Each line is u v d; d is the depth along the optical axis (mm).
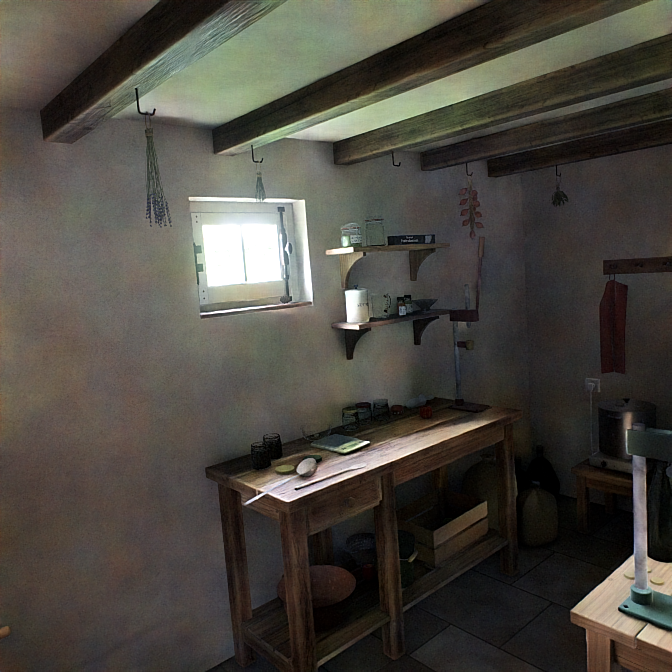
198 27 1187
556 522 3371
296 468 2354
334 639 2326
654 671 1338
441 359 3471
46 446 2049
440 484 3342
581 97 1953
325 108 1887
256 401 2620
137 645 2292
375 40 1605
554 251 3856
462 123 2284
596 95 1941
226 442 2525
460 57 1489
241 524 2465
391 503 2423
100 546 2184
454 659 2454
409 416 3023
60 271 2059
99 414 2166
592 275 3686
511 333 3954
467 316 3000
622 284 3497
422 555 2826
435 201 3386
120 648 2248
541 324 3994
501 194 3821
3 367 1952
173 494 2371
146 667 2320
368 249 2759
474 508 2988
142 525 2289
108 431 2190
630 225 3476
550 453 4067
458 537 2898
